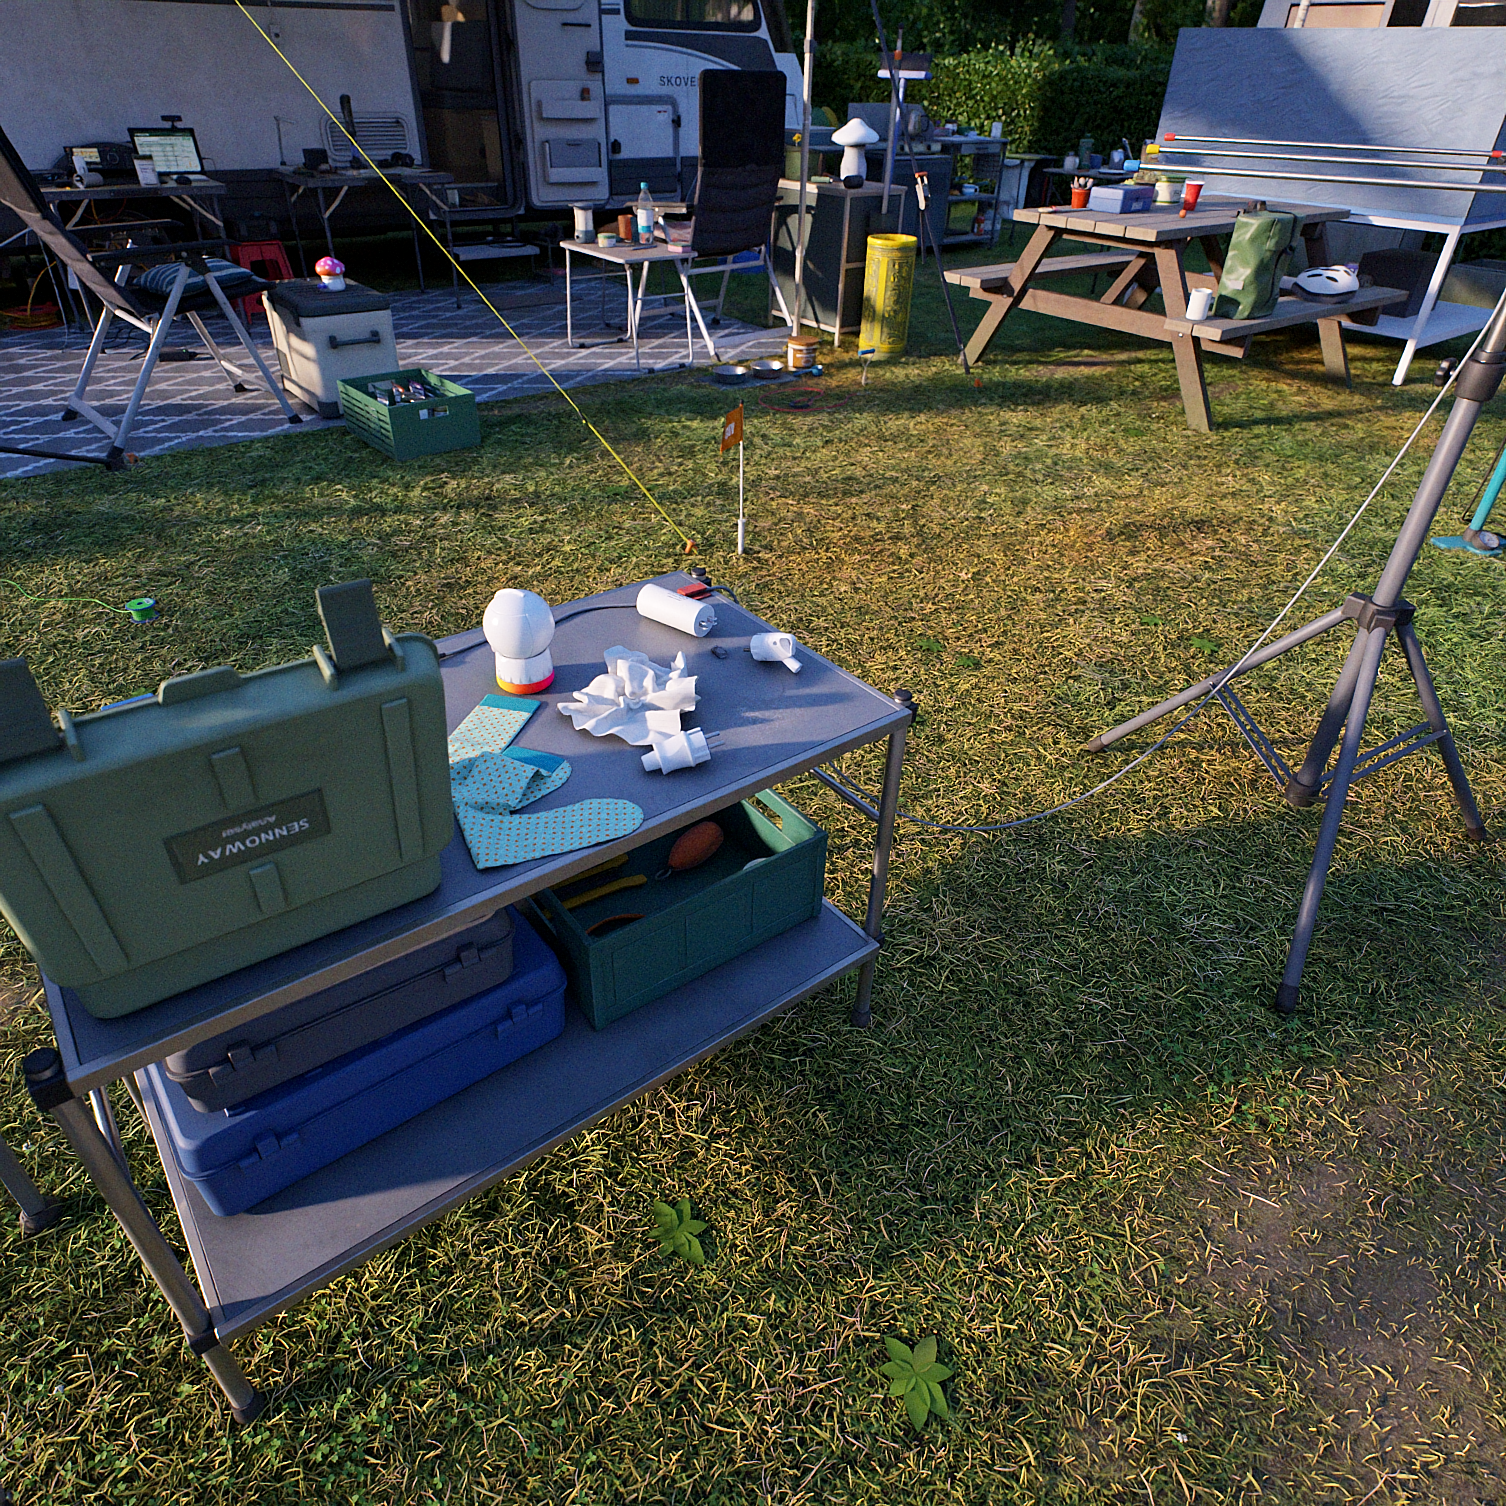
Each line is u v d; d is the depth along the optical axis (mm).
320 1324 1166
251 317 5537
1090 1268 1225
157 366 4646
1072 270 4972
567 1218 1294
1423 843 1975
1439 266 4593
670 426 4055
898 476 3667
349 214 5830
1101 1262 1263
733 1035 1304
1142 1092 1476
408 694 686
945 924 1755
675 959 1318
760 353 5145
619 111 6503
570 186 6405
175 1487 1042
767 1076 1483
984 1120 1426
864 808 1365
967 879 1840
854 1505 1044
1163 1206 1328
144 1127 1387
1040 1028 1561
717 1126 1411
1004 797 2061
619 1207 1307
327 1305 1165
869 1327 1185
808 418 4216
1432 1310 1223
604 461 3723
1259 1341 1189
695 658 1300
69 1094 768
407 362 4814
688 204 4681
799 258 4963
